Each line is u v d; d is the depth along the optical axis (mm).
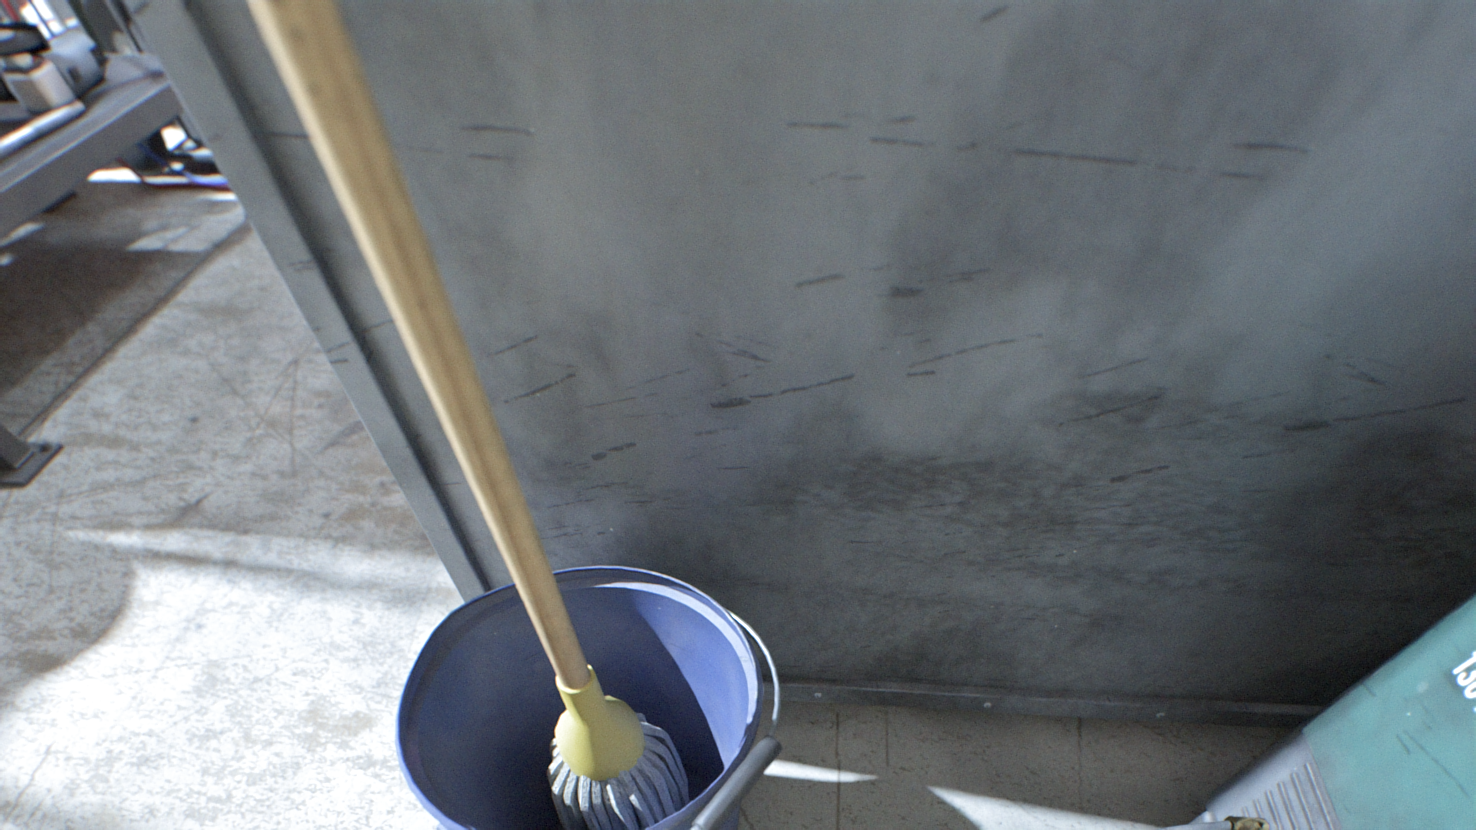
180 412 1123
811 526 541
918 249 370
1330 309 380
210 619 886
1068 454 470
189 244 1434
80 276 1364
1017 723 796
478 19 305
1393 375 408
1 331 1257
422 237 240
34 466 1038
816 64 309
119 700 819
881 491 507
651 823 572
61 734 793
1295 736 562
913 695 712
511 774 628
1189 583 564
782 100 321
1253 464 466
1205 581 561
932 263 375
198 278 1358
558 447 495
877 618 629
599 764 512
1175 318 390
